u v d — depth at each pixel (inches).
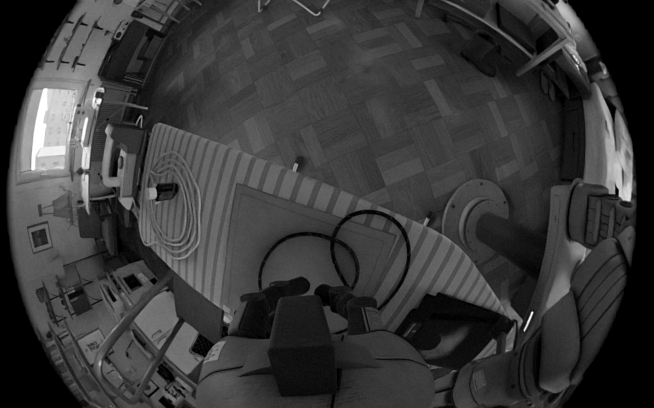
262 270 14.16
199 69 53.15
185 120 56.20
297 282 6.47
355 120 45.43
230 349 2.20
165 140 15.47
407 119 42.77
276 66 47.56
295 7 43.60
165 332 47.38
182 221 15.83
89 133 35.80
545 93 27.71
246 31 47.92
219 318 22.70
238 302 15.39
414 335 11.48
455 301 11.15
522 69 26.89
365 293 12.89
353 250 12.73
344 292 6.02
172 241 16.29
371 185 46.52
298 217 13.22
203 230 15.28
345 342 2.24
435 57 38.25
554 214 10.77
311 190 12.90
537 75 27.72
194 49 53.03
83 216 48.63
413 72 40.53
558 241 9.79
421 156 43.19
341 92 45.18
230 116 52.09
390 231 12.17
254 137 51.16
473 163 40.19
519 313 31.74
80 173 33.74
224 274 15.25
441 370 47.35
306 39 44.79
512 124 35.20
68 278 33.58
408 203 45.14
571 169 23.76
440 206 43.47
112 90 48.48
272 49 47.11
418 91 41.09
